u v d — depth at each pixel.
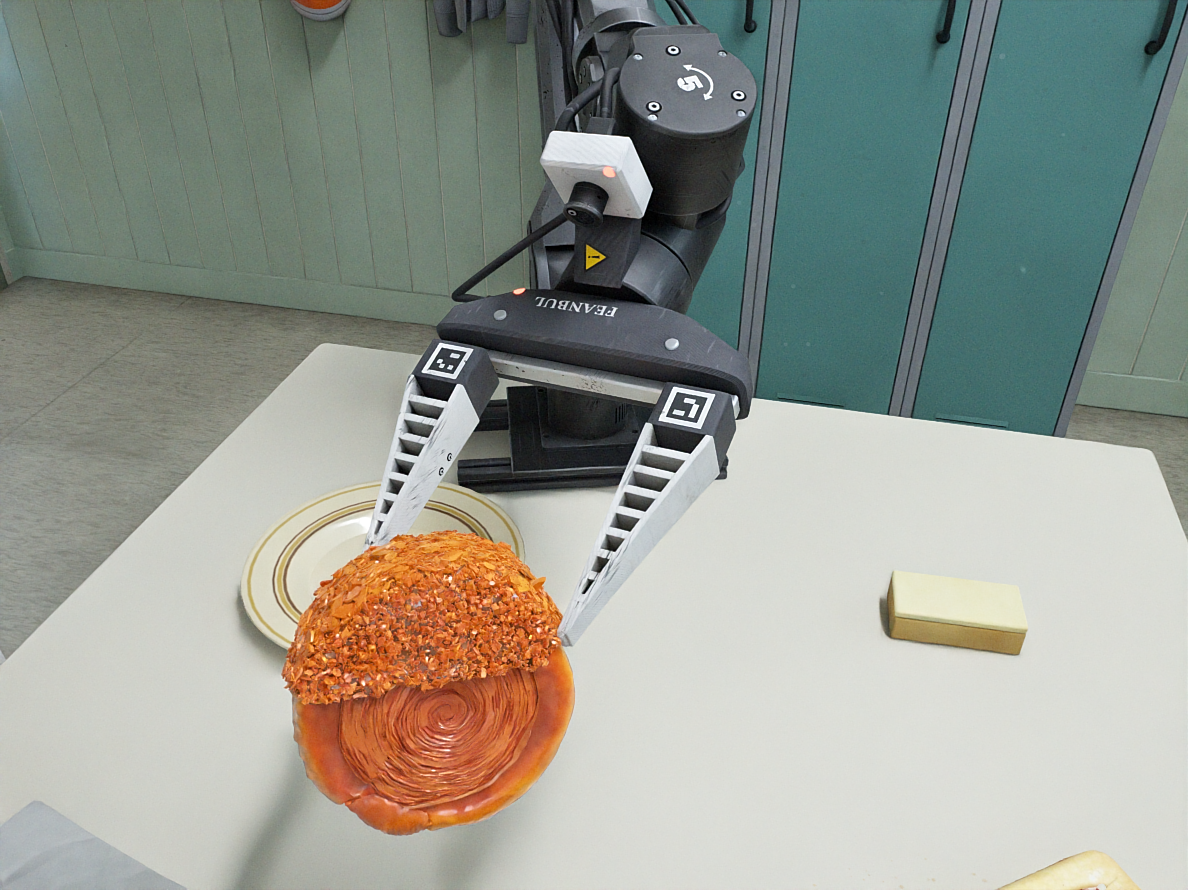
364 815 0.352
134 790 0.552
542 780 0.558
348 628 0.339
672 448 0.406
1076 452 0.826
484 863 0.515
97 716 0.595
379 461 0.814
